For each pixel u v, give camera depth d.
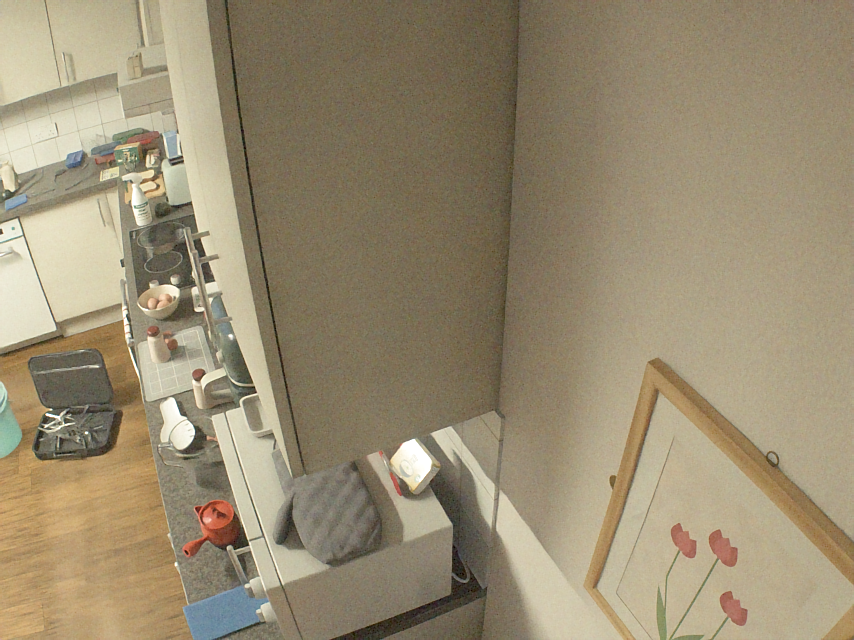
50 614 2.089
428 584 1.206
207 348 1.945
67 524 2.448
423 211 0.750
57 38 2.761
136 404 3.054
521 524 1.047
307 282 0.735
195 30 0.638
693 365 0.573
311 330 0.774
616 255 0.638
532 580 1.067
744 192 0.461
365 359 0.836
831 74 0.351
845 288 0.394
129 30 2.923
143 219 2.617
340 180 0.683
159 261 2.371
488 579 1.277
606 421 0.736
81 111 3.306
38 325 3.315
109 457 2.768
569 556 0.913
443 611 1.277
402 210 0.737
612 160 0.600
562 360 0.793
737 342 0.513
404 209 0.737
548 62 0.642
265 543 1.092
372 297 0.786
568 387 0.797
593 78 0.586
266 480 1.206
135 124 3.506
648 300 0.611
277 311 0.738
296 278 0.726
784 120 0.402
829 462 0.440
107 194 3.138
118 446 2.825
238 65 0.567
